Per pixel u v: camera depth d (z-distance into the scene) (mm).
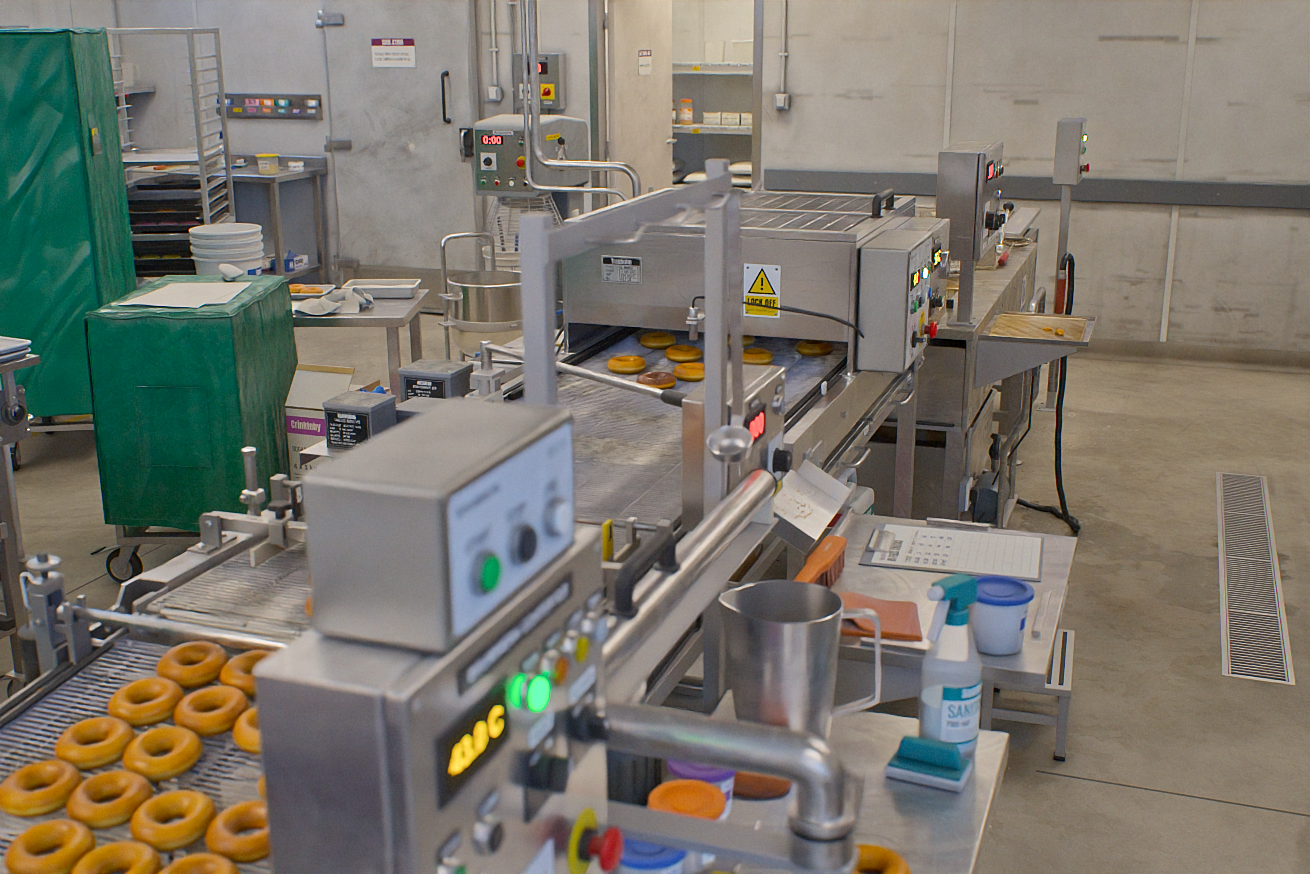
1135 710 3895
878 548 2643
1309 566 4906
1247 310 7578
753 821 1730
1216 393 7160
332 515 983
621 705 1335
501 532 1042
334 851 988
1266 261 7482
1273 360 7593
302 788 982
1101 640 4333
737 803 1770
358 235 9217
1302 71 7190
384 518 968
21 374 5912
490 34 8637
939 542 2690
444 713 984
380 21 8762
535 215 1334
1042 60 7599
